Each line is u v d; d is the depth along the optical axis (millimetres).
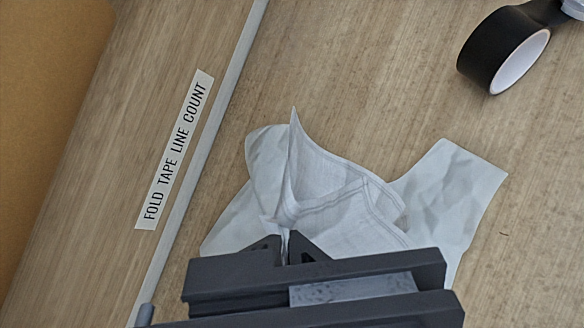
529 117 338
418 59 400
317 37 472
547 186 321
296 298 123
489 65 309
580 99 321
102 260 432
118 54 375
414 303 114
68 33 159
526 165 331
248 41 524
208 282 130
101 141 388
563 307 300
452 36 387
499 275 325
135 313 516
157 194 463
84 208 396
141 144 425
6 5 139
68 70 166
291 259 168
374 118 412
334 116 437
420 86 393
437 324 115
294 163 212
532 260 316
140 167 433
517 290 317
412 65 402
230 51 484
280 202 176
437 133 375
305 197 208
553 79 334
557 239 310
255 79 509
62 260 395
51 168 183
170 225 517
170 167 466
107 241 430
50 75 159
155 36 399
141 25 384
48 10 149
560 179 317
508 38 299
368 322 112
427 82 390
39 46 151
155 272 522
